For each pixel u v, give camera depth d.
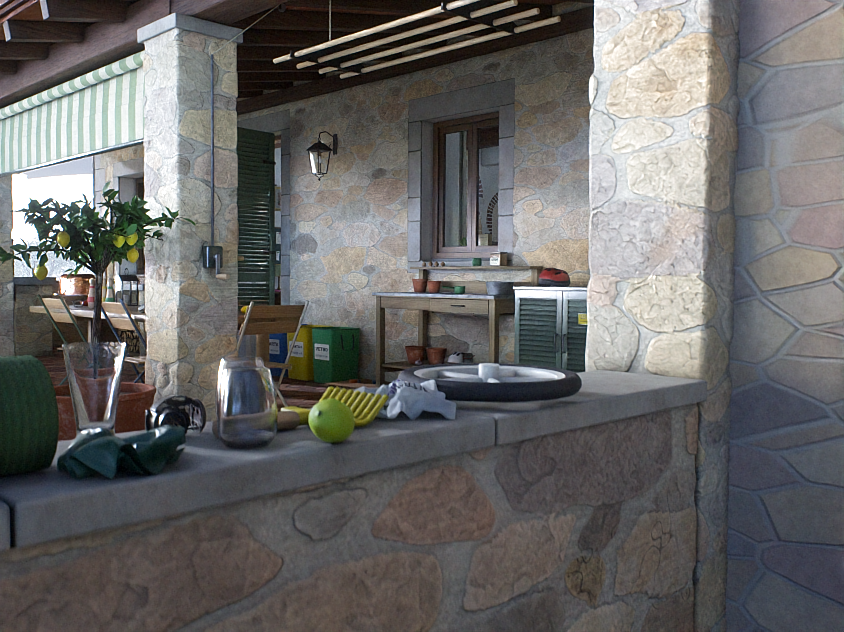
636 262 2.234
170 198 4.046
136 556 1.033
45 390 1.022
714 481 2.176
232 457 1.147
